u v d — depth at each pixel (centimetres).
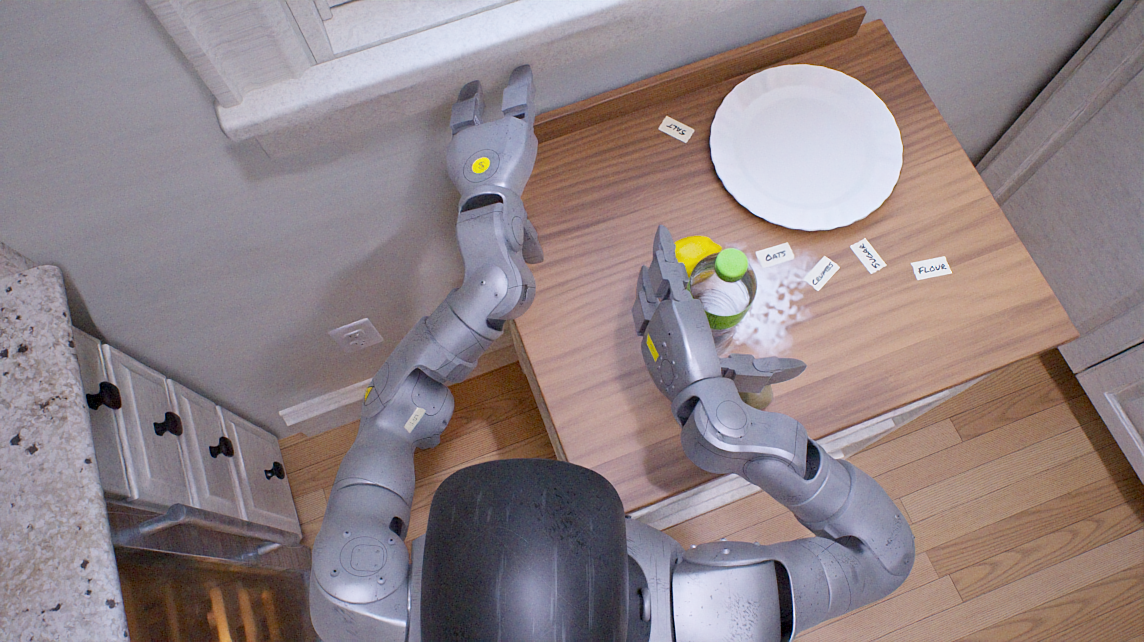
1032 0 120.9
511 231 70.7
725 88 101.8
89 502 80.4
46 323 86.5
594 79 98.1
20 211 82.9
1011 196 163.3
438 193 108.5
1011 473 170.6
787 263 93.8
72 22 65.5
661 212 96.3
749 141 98.4
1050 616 161.3
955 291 92.3
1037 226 159.2
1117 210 139.3
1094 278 149.8
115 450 97.1
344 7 80.5
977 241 94.3
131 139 79.3
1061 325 90.8
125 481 98.0
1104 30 131.8
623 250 94.7
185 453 118.3
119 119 76.5
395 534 61.0
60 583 77.7
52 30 65.5
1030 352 89.8
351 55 78.6
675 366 69.0
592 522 41.0
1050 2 123.6
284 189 95.4
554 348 90.9
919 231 94.9
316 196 99.0
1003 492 169.3
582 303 92.6
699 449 65.8
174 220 93.2
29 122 73.1
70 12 64.7
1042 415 174.5
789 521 168.0
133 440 103.7
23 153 76.1
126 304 105.5
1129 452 157.0
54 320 86.8
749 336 91.0
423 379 72.7
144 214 90.3
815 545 64.4
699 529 167.8
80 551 78.6
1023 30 128.8
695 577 57.3
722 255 72.0
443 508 42.1
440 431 73.2
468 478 42.7
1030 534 166.5
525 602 38.1
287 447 174.9
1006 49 132.7
